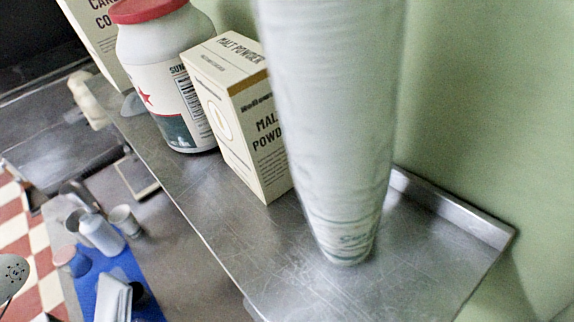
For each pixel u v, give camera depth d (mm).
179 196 497
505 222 337
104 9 694
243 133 359
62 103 1462
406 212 402
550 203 286
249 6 487
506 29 237
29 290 2272
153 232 1319
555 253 311
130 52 439
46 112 1438
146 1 450
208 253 1197
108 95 800
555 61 224
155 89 469
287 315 340
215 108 395
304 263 378
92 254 1296
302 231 410
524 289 370
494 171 313
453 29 267
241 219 442
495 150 299
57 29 1781
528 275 353
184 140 539
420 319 313
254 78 330
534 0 214
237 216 447
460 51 273
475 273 335
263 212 444
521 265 353
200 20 463
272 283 368
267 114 366
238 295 1059
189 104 490
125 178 1555
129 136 647
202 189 499
